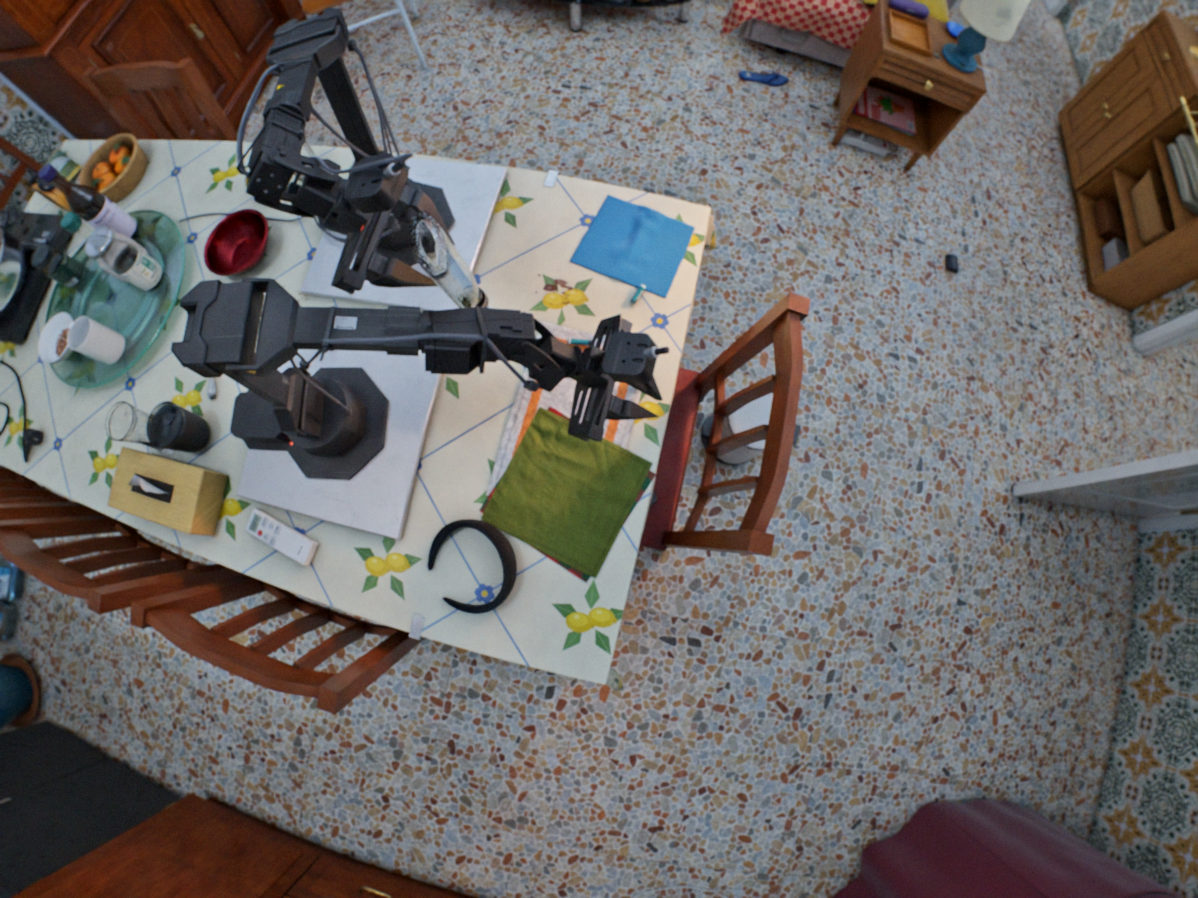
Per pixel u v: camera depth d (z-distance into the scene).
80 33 1.040
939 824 1.311
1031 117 2.090
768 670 1.549
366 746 1.454
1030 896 0.897
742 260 1.811
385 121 0.700
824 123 1.969
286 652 1.498
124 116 1.000
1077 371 1.801
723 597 1.589
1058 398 1.771
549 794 1.452
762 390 0.883
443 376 0.913
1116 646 1.583
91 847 0.928
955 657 1.568
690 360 1.730
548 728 1.494
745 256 1.815
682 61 2.006
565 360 0.571
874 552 1.630
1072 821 1.442
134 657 1.454
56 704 1.389
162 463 0.788
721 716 1.517
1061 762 1.491
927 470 1.690
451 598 0.842
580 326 0.939
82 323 0.788
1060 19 2.339
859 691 1.541
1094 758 1.493
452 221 0.946
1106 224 1.808
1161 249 1.473
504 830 1.421
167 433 0.775
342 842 1.381
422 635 0.828
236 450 0.873
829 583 1.607
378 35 2.006
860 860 1.423
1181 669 1.317
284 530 0.829
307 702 1.470
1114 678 1.557
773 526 1.636
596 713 1.508
